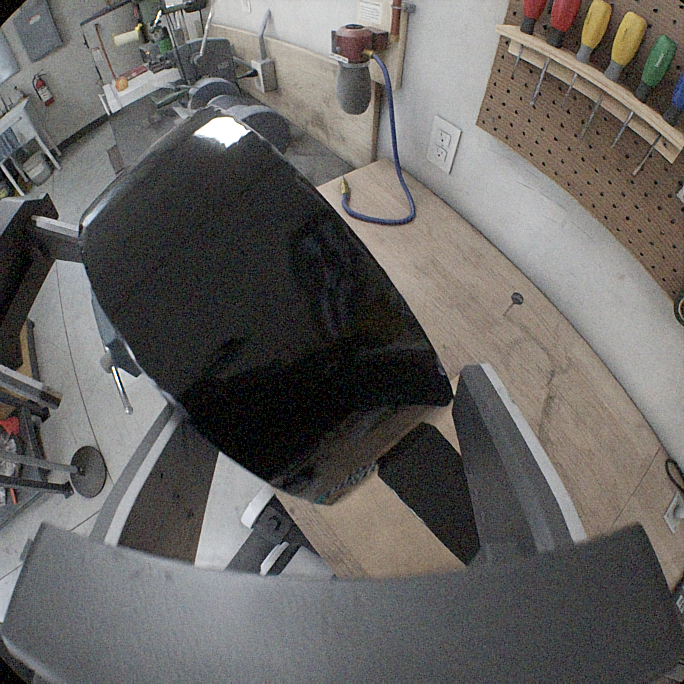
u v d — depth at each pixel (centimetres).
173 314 5.9
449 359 55.3
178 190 6.2
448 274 62.2
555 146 38.7
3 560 94.5
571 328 58.1
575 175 38.9
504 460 6.1
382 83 58.4
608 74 22.4
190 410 6.2
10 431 106.5
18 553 99.3
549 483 5.2
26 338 142.1
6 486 80.0
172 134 7.2
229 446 6.6
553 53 24.9
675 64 16.0
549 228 51.5
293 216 6.1
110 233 6.2
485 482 7.0
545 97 34.4
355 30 44.0
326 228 6.2
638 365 47.8
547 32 26.6
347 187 69.8
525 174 48.9
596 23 18.6
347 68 51.8
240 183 6.1
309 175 87.6
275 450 7.0
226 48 83.0
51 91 183.9
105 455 128.9
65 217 195.6
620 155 30.7
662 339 40.8
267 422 6.7
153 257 5.9
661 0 11.2
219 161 6.2
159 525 5.7
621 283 43.9
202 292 6.0
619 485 45.5
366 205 69.3
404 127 65.5
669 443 46.4
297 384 6.7
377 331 6.9
